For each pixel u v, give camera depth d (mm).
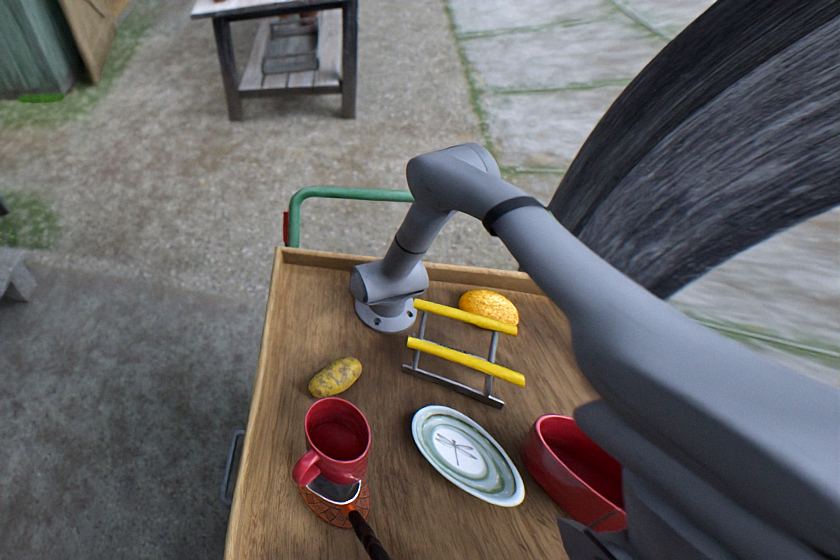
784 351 1365
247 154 2439
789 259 1506
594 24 2403
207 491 1340
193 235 2119
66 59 3692
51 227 2470
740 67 756
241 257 1948
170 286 1942
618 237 975
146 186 2488
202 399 1555
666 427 330
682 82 805
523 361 713
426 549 603
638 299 347
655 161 856
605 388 348
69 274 2170
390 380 741
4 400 1775
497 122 2077
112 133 3010
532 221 384
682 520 383
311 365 801
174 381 1632
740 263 1502
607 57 2205
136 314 1890
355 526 562
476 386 701
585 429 388
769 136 806
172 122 2892
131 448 1502
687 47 810
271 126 2559
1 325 2064
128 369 1719
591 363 348
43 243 2392
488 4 2820
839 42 729
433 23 2846
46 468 1530
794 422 310
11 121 3592
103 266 2141
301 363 809
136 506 1365
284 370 809
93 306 1986
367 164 2133
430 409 676
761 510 326
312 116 2518
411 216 577
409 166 515
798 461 303
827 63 744
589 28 2390
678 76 812
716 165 845
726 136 813
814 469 302
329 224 1943
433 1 3044
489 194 411
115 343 1819
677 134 821
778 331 1393
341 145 2280
